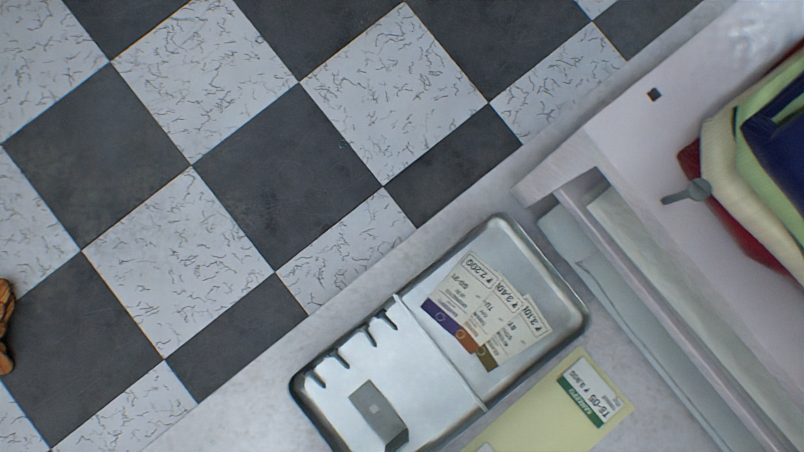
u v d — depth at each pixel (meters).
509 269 0.492
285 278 1.211
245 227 1.220
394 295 0.472
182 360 1.199
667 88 0.302
